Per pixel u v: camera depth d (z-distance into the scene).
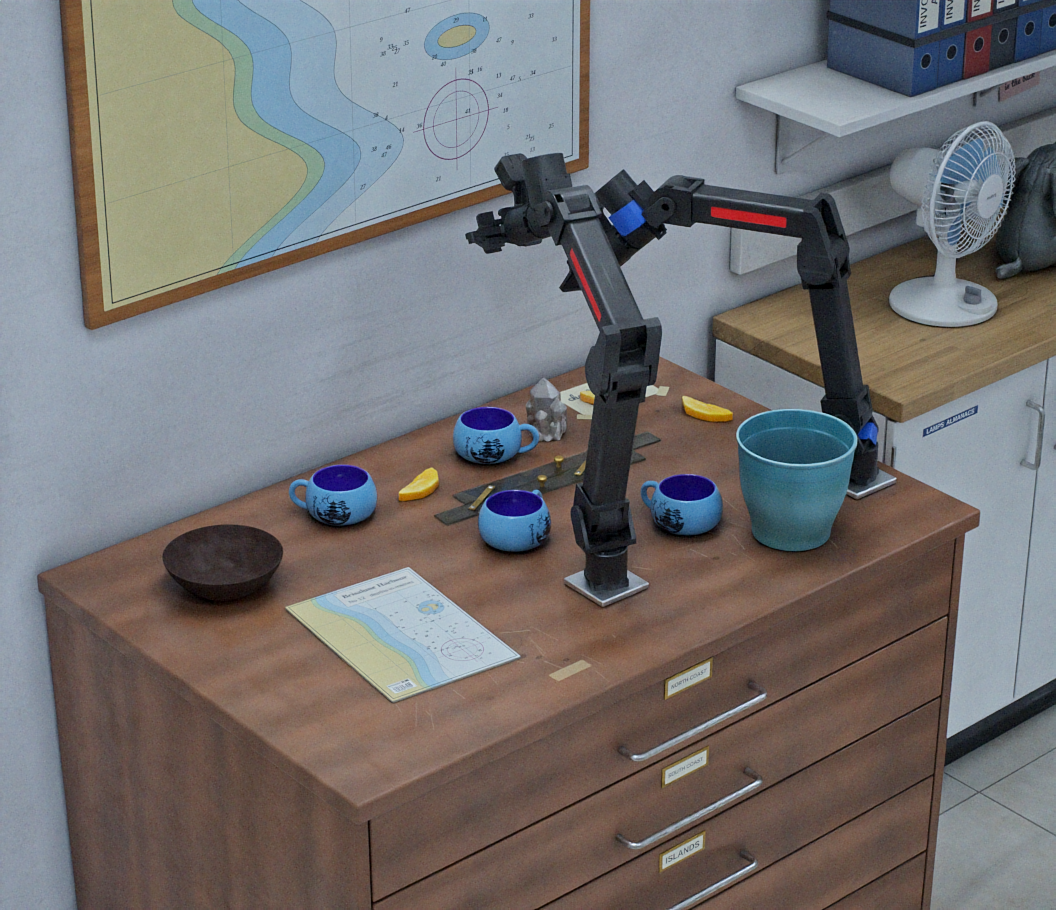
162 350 4.030
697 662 3.835
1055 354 4.746
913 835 4.422
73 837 4.227
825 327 4.129
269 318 4.146
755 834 4.120
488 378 4.509
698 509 4.067
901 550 4.068
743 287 4.854
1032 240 4.926
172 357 4.047
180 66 3.834
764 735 4.041
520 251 4.451
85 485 4.025
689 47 4.539
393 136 4.148
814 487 3.976
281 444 4.256
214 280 4.018
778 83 4.661
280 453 4.262
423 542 4.088
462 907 3.720
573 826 3.817
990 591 4.914
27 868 4.221
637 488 4.237
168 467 4.120
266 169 4.007
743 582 3.978
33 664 4.082
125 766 3.996
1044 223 4.928
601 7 4.371
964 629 4.903
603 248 3.770
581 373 4.602
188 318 4.040
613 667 3.772
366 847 3.544
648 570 4.011
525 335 4.530
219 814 3.806
